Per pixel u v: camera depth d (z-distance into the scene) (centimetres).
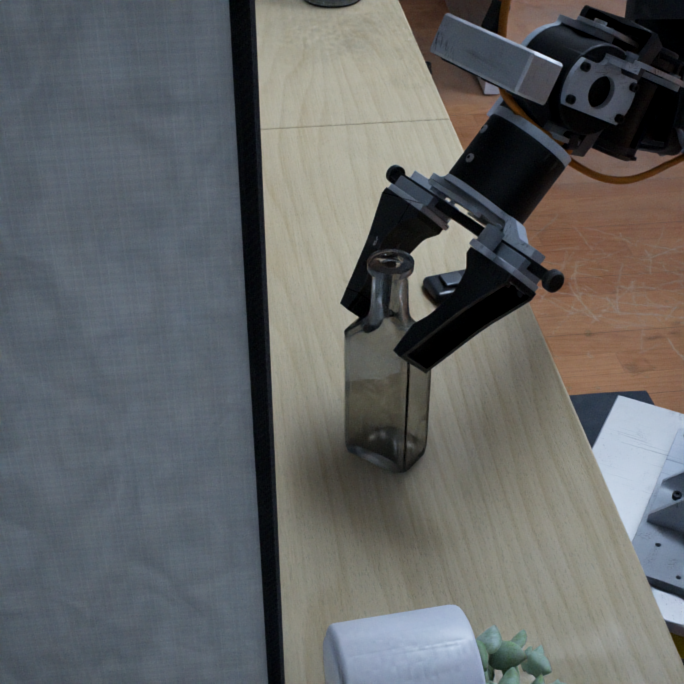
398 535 74.5
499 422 83.0
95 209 40.0
